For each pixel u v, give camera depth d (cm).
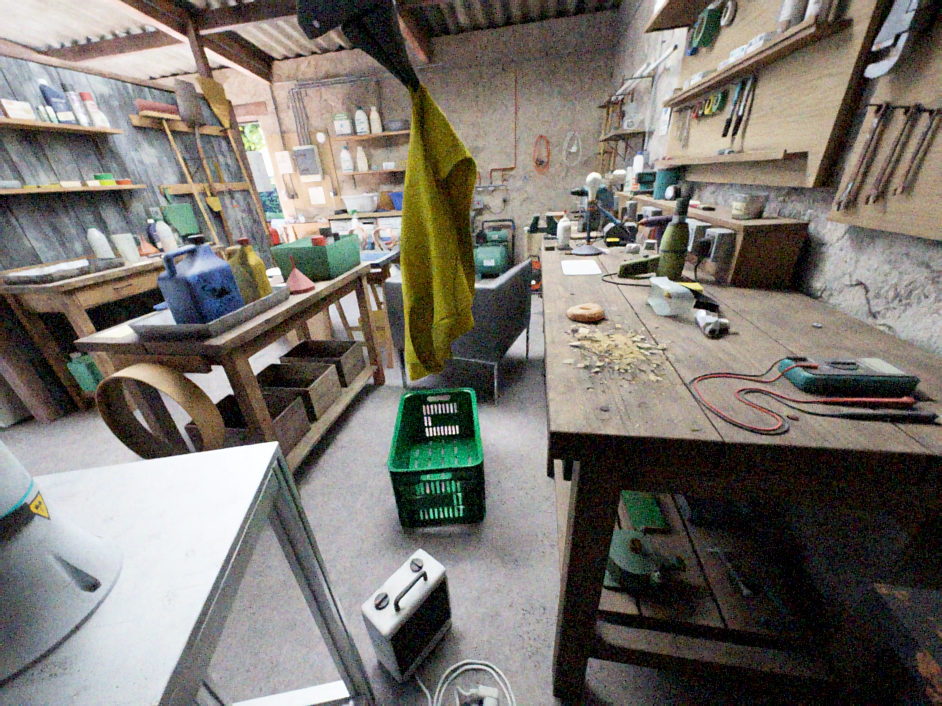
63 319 237.8
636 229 170.8
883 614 24.0
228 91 458.5
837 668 73.9
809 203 101.1
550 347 77.8
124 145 270.0
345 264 195.2
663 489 58.0
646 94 260.3
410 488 134.2
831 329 76.7
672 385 61.5
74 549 34.9
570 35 375.7
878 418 50.7
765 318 84.1
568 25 372.3
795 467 48.4
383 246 286.0
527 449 180.8
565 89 396.7
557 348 77.2
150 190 289.0
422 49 379.7
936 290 68.8
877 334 73.2
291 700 86.9
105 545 38.8
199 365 123.8
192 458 53.6
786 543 106.8
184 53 419.6
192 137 322.5
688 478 56.2
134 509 45.5
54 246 232.3
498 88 407.3
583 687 96.5
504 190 455.3
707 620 82.4
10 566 29.9
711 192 156.3
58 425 229.8
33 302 209.8
